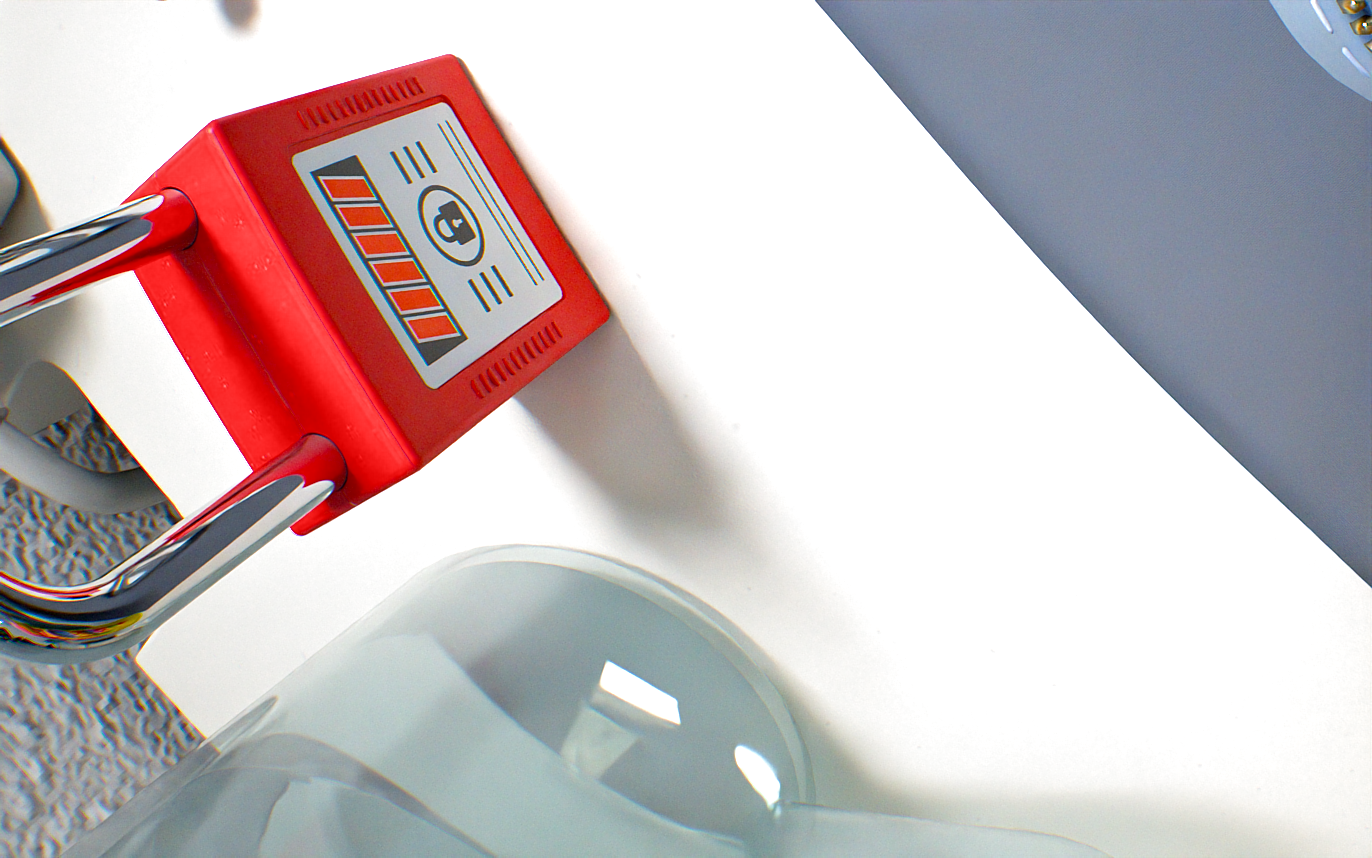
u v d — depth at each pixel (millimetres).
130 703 188
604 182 150
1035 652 155
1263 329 141
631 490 158
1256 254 139
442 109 141
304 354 109
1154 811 158
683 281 151
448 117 142
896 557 155
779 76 144
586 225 152
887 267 147
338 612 172
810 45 143
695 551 159
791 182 147
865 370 150
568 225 152
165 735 189
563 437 158
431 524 165
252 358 110
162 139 159
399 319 117
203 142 106
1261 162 137
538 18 147
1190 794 157
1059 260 142
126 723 184
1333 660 150
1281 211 138
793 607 159
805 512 155
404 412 111
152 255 102
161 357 167
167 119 158
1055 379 147
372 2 150
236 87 155
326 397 109
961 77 140
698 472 156
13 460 158
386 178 126
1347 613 148
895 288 147
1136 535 150
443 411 116
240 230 107
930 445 151
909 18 139
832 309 149
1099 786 158
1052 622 154
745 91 145
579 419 157
